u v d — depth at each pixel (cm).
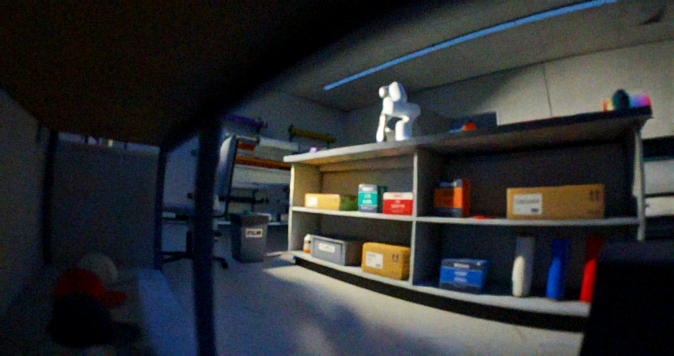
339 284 178.1
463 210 132.2
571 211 87.4
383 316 123.9
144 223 123.4
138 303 74.4
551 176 116.9
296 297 148.0
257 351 84.7
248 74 44.6
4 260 43.6
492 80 417.7
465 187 135.0
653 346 25.0
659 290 28.4
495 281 131.0
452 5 19.5
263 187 510.1
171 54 37.1
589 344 39.1
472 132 119.8
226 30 31.9
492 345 84.0
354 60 428.0
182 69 42.5
